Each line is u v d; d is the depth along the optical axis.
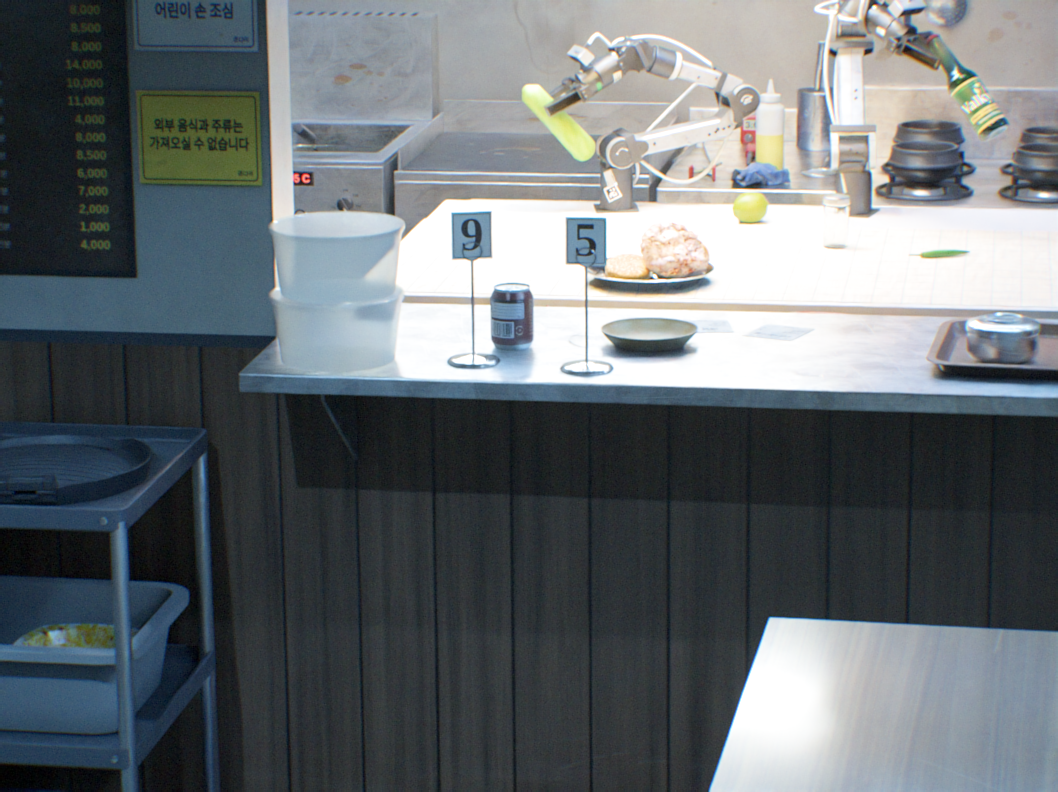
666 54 6.134
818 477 4.454
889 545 4.460
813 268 5.597
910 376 4.246
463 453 4.538
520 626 4.589
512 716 4.626
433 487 4.559
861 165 6.069
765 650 3.450
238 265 4.527
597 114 7.473
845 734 3.183
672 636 4.551
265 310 4.537
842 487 4.451
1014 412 4.137
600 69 6.102
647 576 4.535
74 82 4.498
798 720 3.226
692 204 6.269
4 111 4.528
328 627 4.643
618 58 6.103
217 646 4.682
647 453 4.489
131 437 4.577
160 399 4.600
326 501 4.594
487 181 6.950
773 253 5.738
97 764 4.229
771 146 7.008
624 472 4.502
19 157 4.541
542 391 4.244
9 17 4.491
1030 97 7.329
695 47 7.469
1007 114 7.348
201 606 4.605
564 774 4.635
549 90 7.558
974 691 3.307
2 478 4.231
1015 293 5.363
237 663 4.683
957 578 4.455
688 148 7.309
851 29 6.145
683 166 7.134
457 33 7.562
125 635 4.179
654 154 6.974
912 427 4.411
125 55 4.475
